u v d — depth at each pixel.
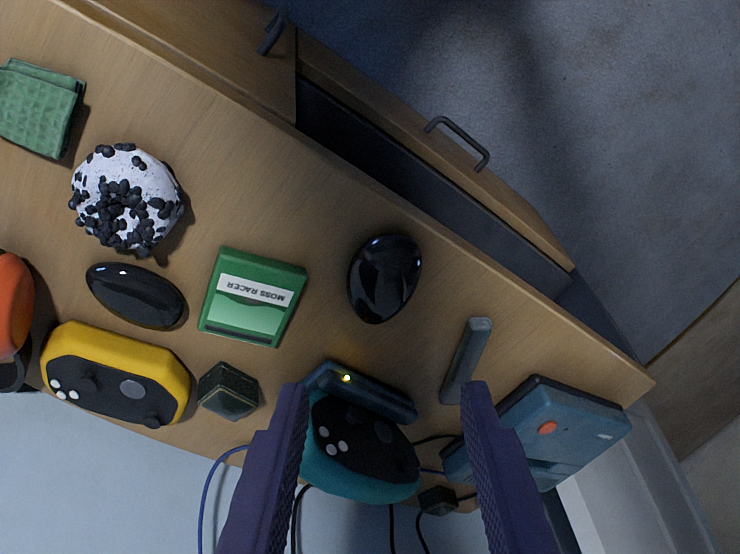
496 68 0.875
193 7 0.379
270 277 0.361
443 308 0.435
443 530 0.740
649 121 1.004
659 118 1.002
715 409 2.181
